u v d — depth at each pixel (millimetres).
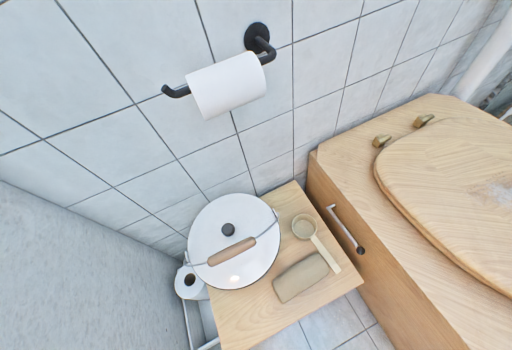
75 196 415
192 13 279
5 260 292
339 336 694
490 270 352
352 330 697
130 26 263
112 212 491
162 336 541
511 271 345
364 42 435
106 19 250
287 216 656
